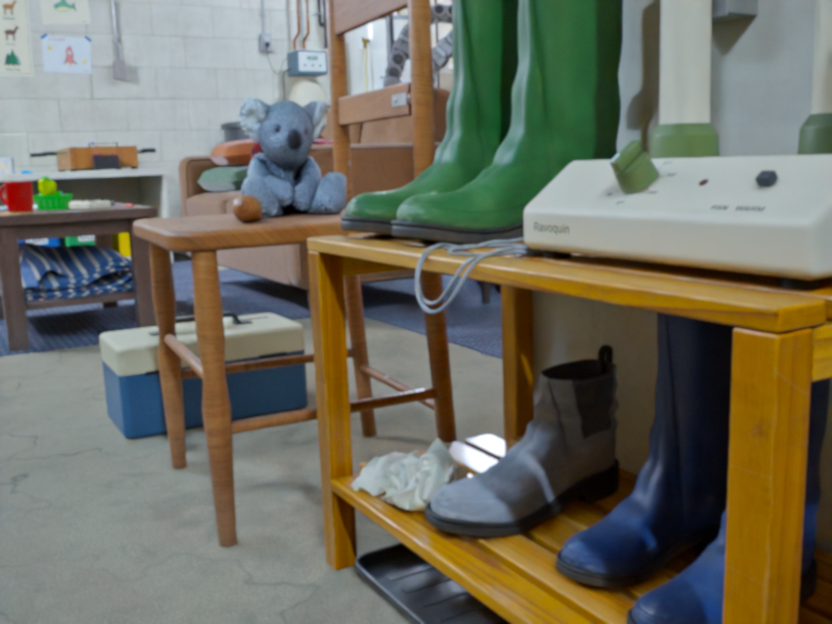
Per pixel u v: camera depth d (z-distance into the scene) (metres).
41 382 2.229
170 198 5.653
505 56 1.067
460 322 2.853
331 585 1.096
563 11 0.929
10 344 2.617
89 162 4.765
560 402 0.975
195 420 1.780
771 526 0.512
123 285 2.892
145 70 5.462
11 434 1.783
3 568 1.167
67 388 2.157
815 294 0.531
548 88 0.947
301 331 1.875
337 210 1.389
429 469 1.008
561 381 0.971
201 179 3.738
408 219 0.901
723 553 0.729
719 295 0.536
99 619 1.026
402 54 4.739
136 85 5.447
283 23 5.876
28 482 1.498
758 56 0.876
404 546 1.156
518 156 0.946
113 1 5.286
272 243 1.176
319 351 1.091
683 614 0.684
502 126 1.081
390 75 4.753
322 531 1.261
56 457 1.628
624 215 0.659
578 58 0.944
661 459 0.845
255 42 5.796
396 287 3.715
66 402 2.024
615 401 1.003
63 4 5.165
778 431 0.502
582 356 1.177
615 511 0.859
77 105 5.287
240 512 1.340
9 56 5.056
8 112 5.097
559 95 0.947
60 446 1.694
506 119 1.080
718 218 0.582
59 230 2.664
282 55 5.903
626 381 1.106
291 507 1.354
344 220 1.025
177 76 5.568
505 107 1.080
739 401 0.520
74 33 5.224
